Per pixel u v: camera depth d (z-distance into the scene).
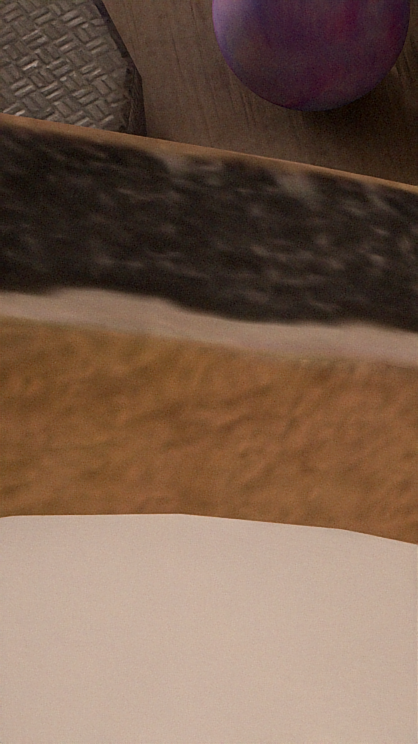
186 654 0.060
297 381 0.145
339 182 0.160
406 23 0.371
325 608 0.064
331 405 0.148
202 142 0.384
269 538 0.071
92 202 0.146
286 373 0.144
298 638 0.061
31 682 0.058
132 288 0.142
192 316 0.143
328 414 0.149
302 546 0.070
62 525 0.071
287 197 0.156
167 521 0.072
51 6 0.368
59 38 0.364
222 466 0.150
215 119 0.387
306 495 0.155
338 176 0.161
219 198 0.153
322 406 0.148
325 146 0.384
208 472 0.150
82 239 0.143
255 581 0.065
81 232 0.144
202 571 0.066
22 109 0.357
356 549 0.071
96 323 0.138
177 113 0.388
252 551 0.069
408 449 0.154
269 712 0.057
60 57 0.362
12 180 0.144
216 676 0.058
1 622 0.061
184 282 0.145
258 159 0.158
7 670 0.058
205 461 0.149
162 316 0.141
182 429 0.146
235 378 0.143
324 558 0.069
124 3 0.400
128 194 0.149
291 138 0.385
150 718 0.056
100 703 0.056
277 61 0.364
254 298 0.147
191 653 0.060
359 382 0.147
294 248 0.152
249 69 0.369
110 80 0.360
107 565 0.066
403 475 0.156
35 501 0.148
